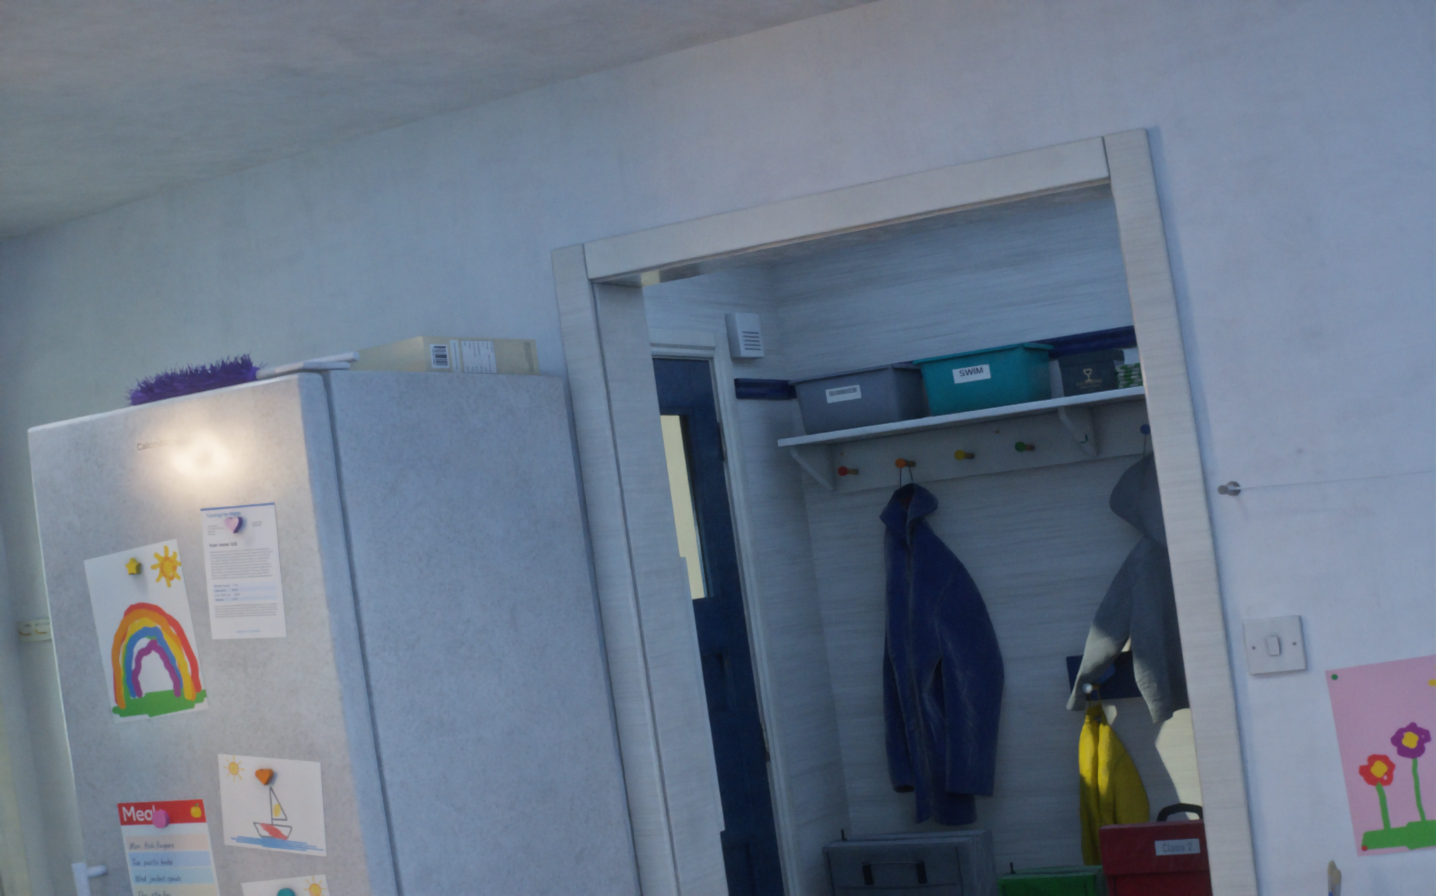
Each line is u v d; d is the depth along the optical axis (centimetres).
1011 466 480.7
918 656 475.7
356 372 291.4
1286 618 280.0
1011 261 481.6
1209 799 285.1
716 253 324.3
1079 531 474.4
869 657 502.2
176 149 351.8
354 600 285.2
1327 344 277.3
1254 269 282.3
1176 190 287.7
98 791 304.2
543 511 326.6
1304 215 278.4
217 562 289.7
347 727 278.5
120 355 393.9
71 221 400.9
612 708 337.4
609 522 334.9
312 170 368.0
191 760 293.6
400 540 294.3
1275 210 280.5
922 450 492.2
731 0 301.1
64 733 405.0
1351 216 275.0
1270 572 282.0
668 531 345.1
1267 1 280.0
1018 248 480.6
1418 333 270.7
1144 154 288.3
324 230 366.7
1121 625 458.5
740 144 323.3
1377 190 273.0
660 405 457.6
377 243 360.5
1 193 366.0
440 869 289.8
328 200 366.1
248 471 286.4
